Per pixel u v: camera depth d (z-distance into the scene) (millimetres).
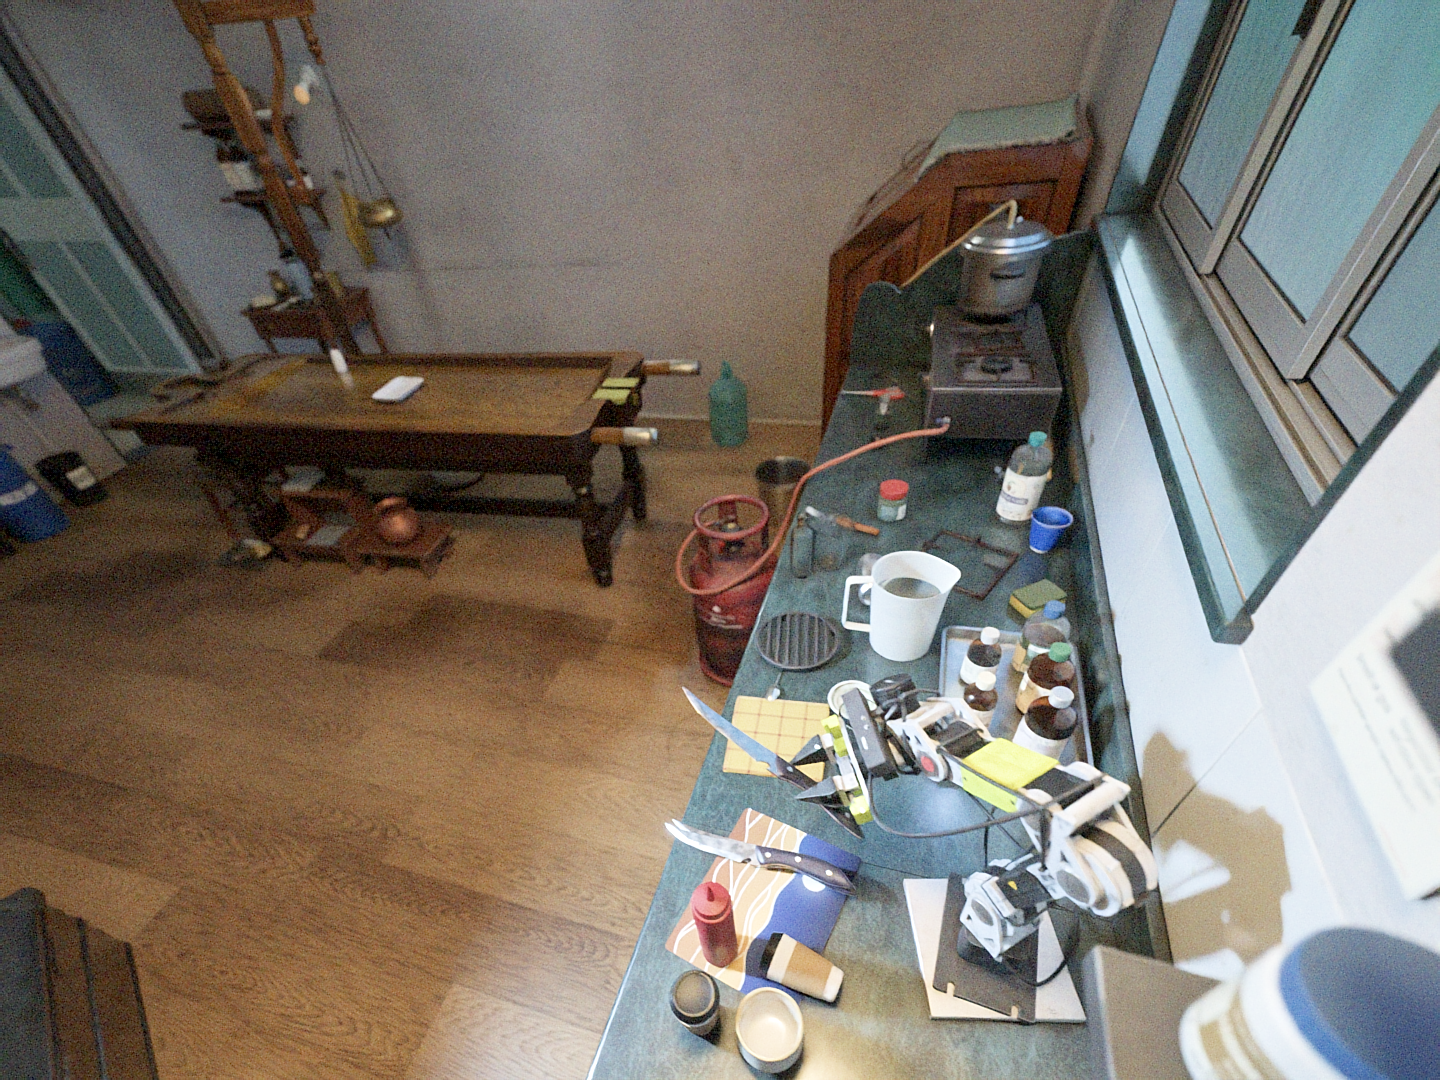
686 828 1106
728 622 2180
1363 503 607
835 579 1531
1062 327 2087
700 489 3428
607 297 3666
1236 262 1332
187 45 3480
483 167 3398
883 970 919
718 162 3057
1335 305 992
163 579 3370
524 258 3659
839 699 1262
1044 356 1739
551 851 2024
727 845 1061
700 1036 885
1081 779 659
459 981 1774
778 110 2860
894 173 2884
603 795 2150
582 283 3654
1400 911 497
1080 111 2365
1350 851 550
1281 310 1124
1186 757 834
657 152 3107
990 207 1982
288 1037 1723
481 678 2602
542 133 3206
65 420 4095
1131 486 1216
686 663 2537
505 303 3884
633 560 3049
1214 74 1594
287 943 1905
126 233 4309
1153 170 1779
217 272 4389
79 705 2745
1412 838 483
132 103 3789
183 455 4444
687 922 995
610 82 2982
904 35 2592
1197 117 1645
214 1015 1786
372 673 2692
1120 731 1024
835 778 862
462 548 3278
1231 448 984
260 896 2023
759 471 3072
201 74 3553
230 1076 1675
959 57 2587
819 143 2893
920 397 2135
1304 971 324
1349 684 566
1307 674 637
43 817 2342
